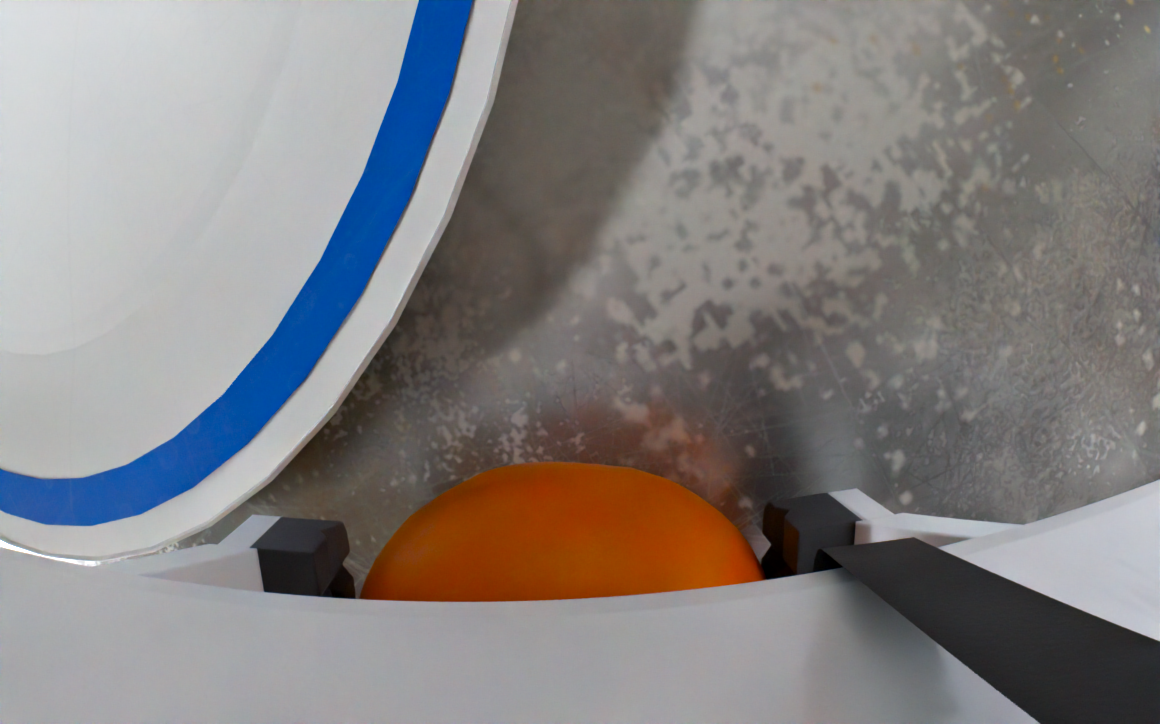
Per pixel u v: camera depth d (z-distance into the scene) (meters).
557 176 0.134
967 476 0.117
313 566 0.088
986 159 0.121
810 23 0.128
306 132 0.133
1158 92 0.114
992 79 0.121
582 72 0.134
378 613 0.053
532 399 0.132
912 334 0.121
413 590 0.085
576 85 0.134
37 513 0.134
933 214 0.122
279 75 0.139
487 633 0.050
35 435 0.140
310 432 0.120
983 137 0.121
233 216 0.137
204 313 0.134
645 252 0.130
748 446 0.125
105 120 0.147
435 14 0.125
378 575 0.092
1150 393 0.110
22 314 0.149
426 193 0.121
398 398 0.136
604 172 0.132
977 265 0.120
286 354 0.125
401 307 0.119
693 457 0.126
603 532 0.088
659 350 0.129
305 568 0.088
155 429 0.132
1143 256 0.113
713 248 0.128
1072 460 0.113
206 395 0.129
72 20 0.152
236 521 0.141
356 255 0.123
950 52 0.123
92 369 0.141
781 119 0.128
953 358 0.119
